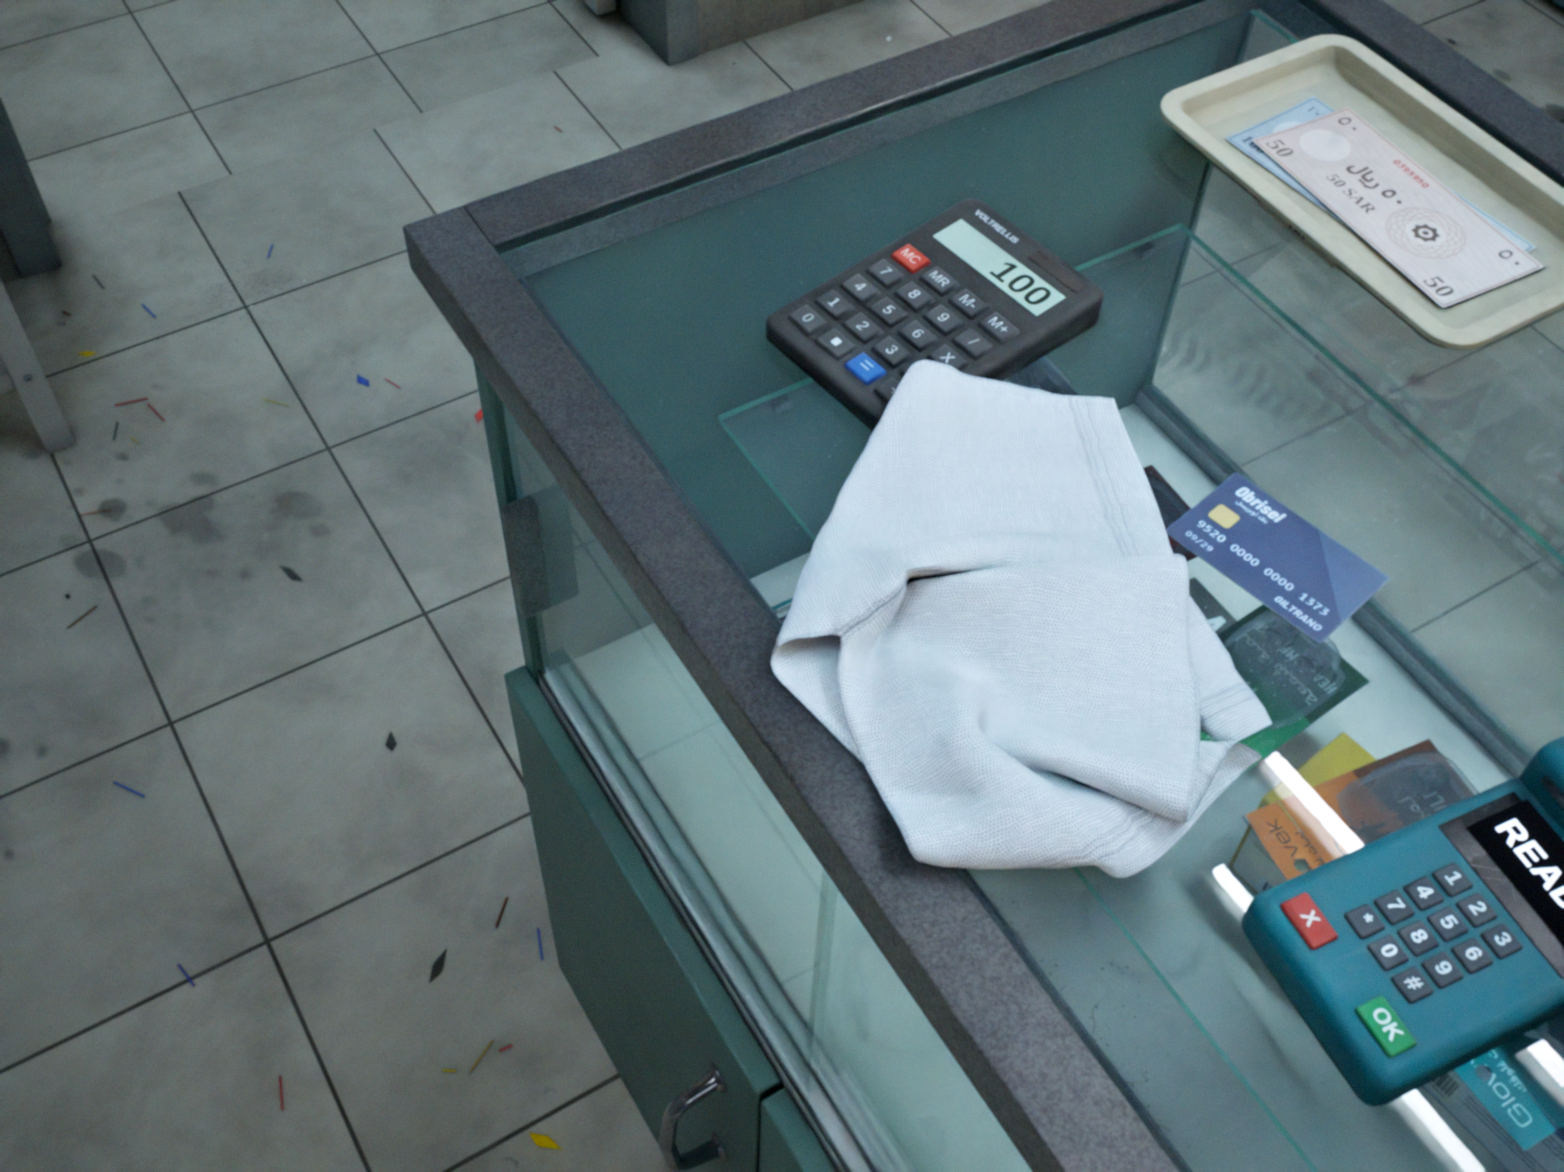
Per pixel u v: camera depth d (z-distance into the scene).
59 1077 1.539
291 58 2.559
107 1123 1.513
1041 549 0.705
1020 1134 0.585
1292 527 0.746
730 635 0.700
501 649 1.858
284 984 1.601
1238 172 0.877
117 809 1.719
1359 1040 0.566
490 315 0.822
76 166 2.382
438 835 1.708
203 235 2.292
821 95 0.943
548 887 1.390
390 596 1.902
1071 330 0.813
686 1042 1.112
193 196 2.345
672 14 2.498
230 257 2.265
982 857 0.624
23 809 1.717
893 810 0.639
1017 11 2.682
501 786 1.746
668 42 2.532
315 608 1.889
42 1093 1.529
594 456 0.763
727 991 1.028
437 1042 1.568
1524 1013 0.574
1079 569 0.689
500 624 1.880
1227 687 0.683
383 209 2.336
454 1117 1.523
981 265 0.828
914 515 0.740
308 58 2.560
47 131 2.431
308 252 2.275
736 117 0.928
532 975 1.613
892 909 0.621
